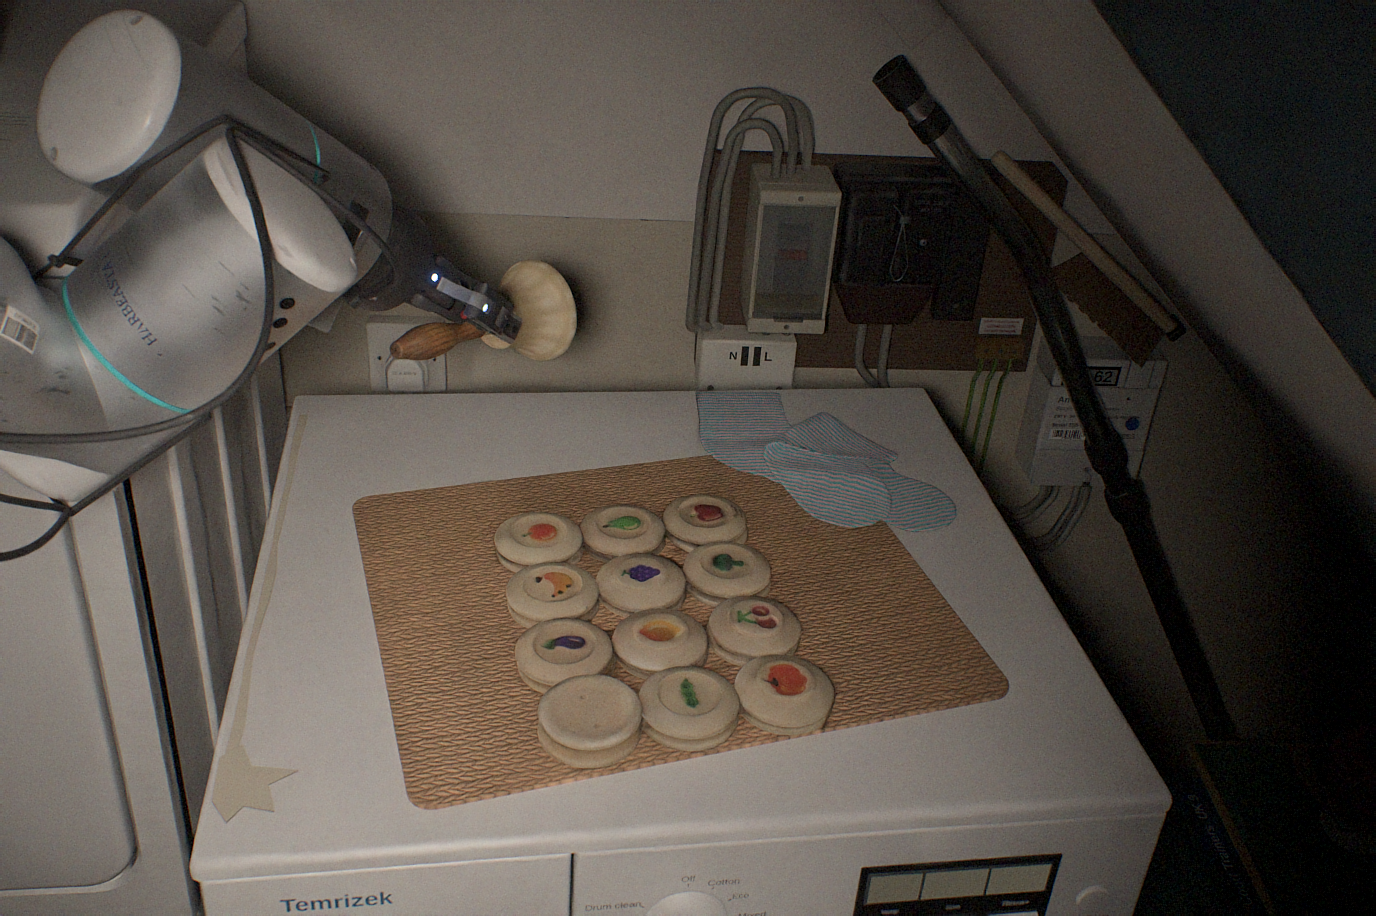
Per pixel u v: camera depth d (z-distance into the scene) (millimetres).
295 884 762
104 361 689
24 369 640
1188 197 602
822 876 829
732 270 1479
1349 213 487
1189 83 457
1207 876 1399
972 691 907
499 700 866
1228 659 1884
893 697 896
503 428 1169
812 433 1166
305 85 1364
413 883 777
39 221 787
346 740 831
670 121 1416
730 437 1179
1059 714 899
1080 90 692
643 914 822
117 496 879
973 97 1432
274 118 762
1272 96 462
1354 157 476
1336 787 1623
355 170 825
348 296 829
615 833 784
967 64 1413
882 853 827
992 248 1493
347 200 812
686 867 806
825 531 1060
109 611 922
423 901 786
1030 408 1613
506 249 1470
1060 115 963
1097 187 1213
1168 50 450
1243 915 1380
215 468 1142
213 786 792
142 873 1054
